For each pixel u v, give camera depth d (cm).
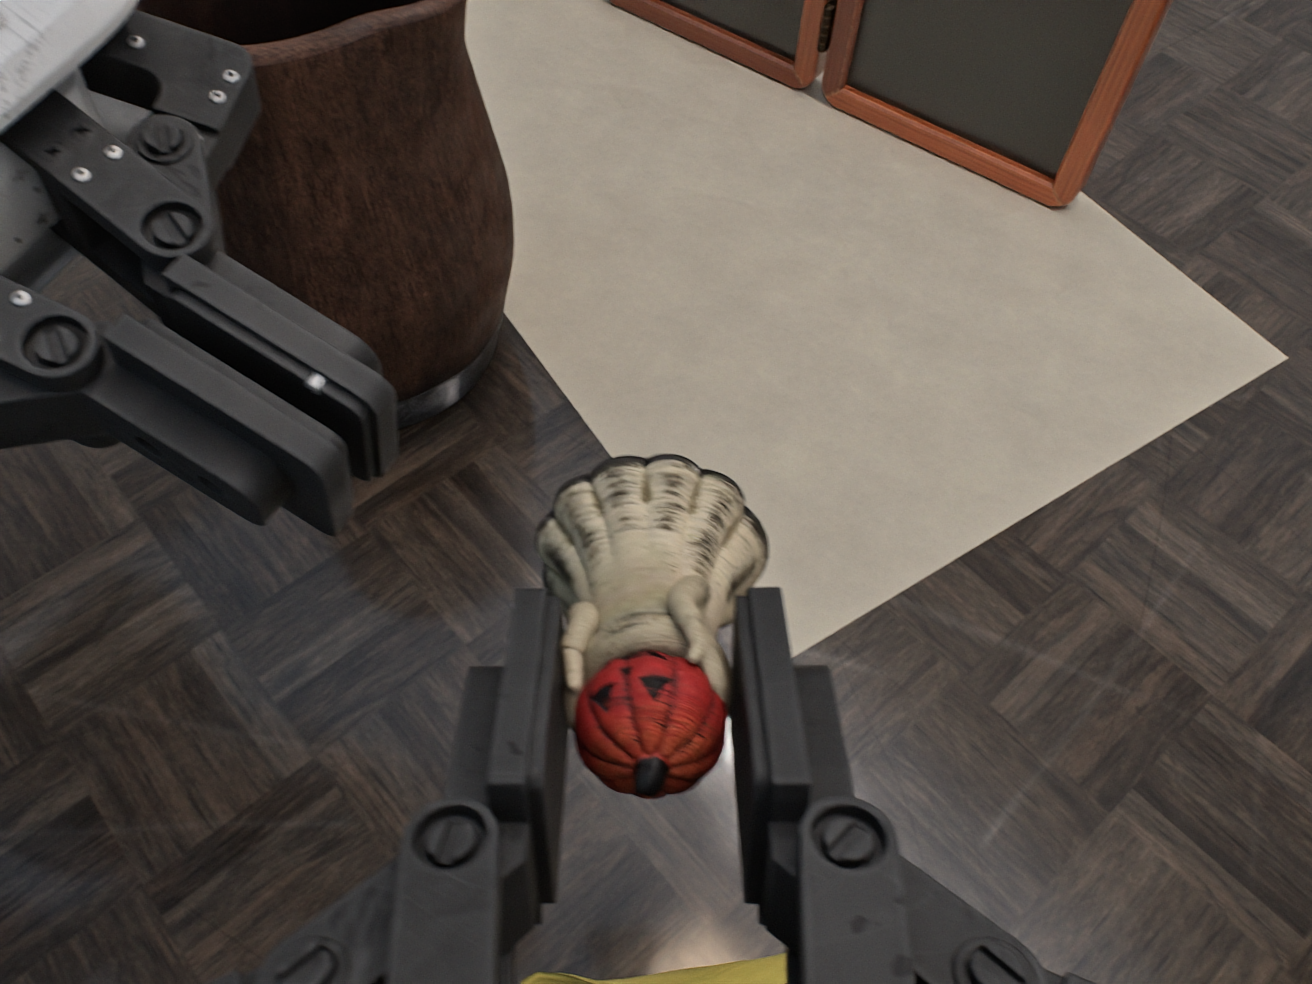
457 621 39.6
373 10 38.8
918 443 44.5
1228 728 37.8
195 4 36.3
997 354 47.3
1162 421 45.4
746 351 47.2
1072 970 33.3
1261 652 39.5
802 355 47.1
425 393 42.7
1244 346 47.8
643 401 45.5
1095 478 43.7
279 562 40.9
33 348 16.2
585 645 16.5
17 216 18.3
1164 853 35.3
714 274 49.8
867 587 40.7
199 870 34.5
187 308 16.6
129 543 41.2
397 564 40.9
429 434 44.4
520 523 42.0
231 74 19.3
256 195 33.4
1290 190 53.8
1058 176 51.1
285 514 42.1
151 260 17.2
